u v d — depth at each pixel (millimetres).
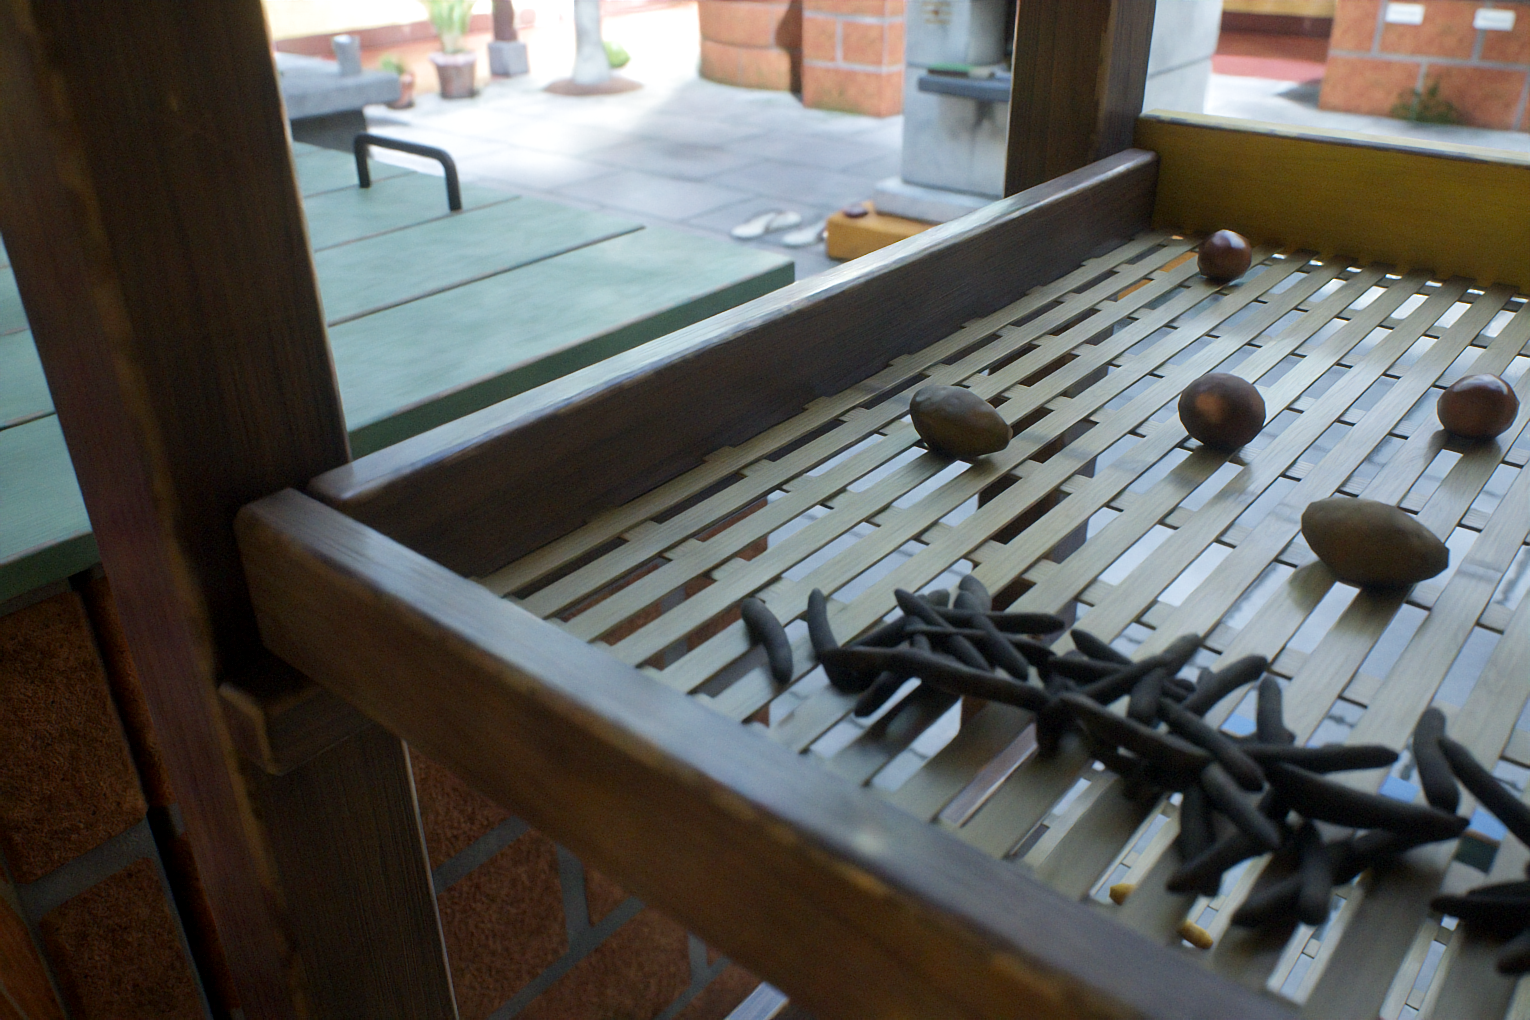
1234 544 331
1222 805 224
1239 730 683
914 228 3188
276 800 321
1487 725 261
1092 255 556
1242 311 2956
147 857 602
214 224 263
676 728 209
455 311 752
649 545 331
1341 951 209
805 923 193
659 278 803
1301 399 415
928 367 442
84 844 569
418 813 366
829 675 276
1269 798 233
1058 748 256
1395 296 500
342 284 799
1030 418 654
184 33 246
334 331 724
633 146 4631
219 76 254
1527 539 331
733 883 202
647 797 209
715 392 377
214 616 291
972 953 170
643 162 4400
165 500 275
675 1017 1042
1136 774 236
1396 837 223
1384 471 364
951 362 483
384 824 353
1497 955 207
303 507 280
